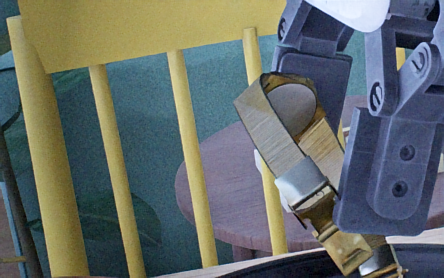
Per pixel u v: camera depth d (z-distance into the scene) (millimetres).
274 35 1631
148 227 1246
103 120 861
